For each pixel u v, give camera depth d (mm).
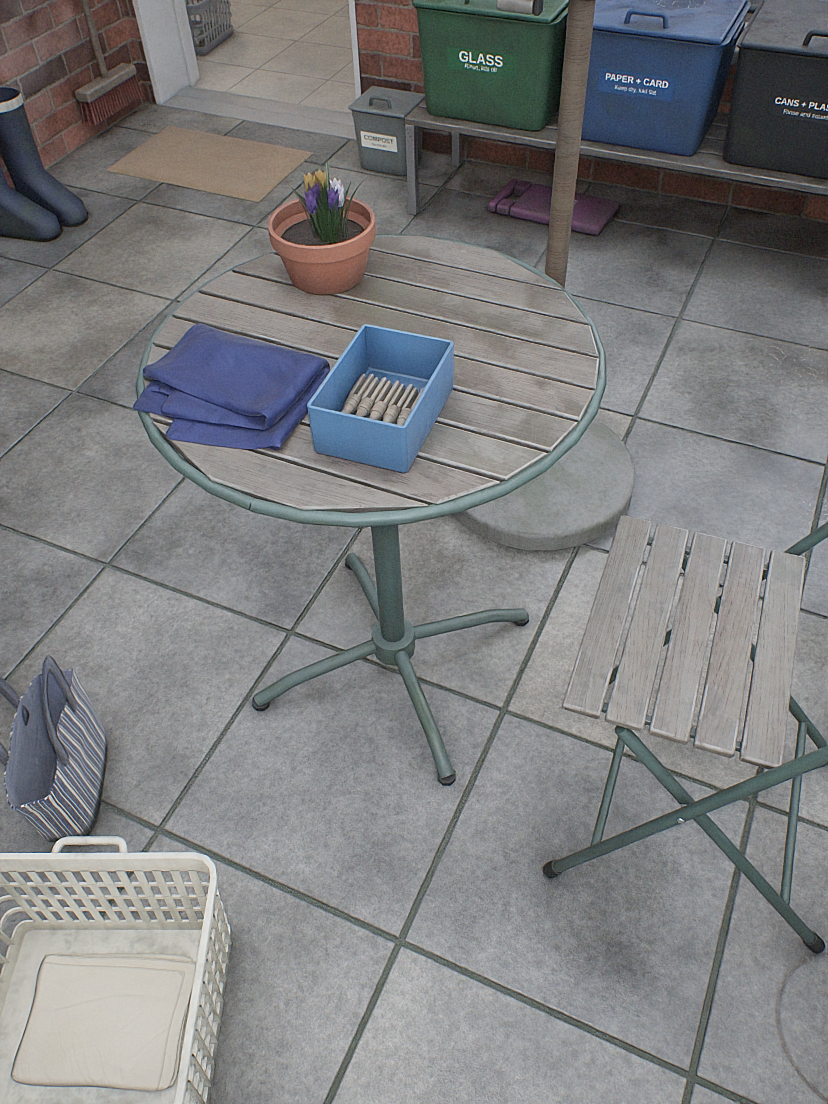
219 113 3432
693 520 1958
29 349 2450
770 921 1392
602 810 1383
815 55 2123
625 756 1591
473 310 1250
